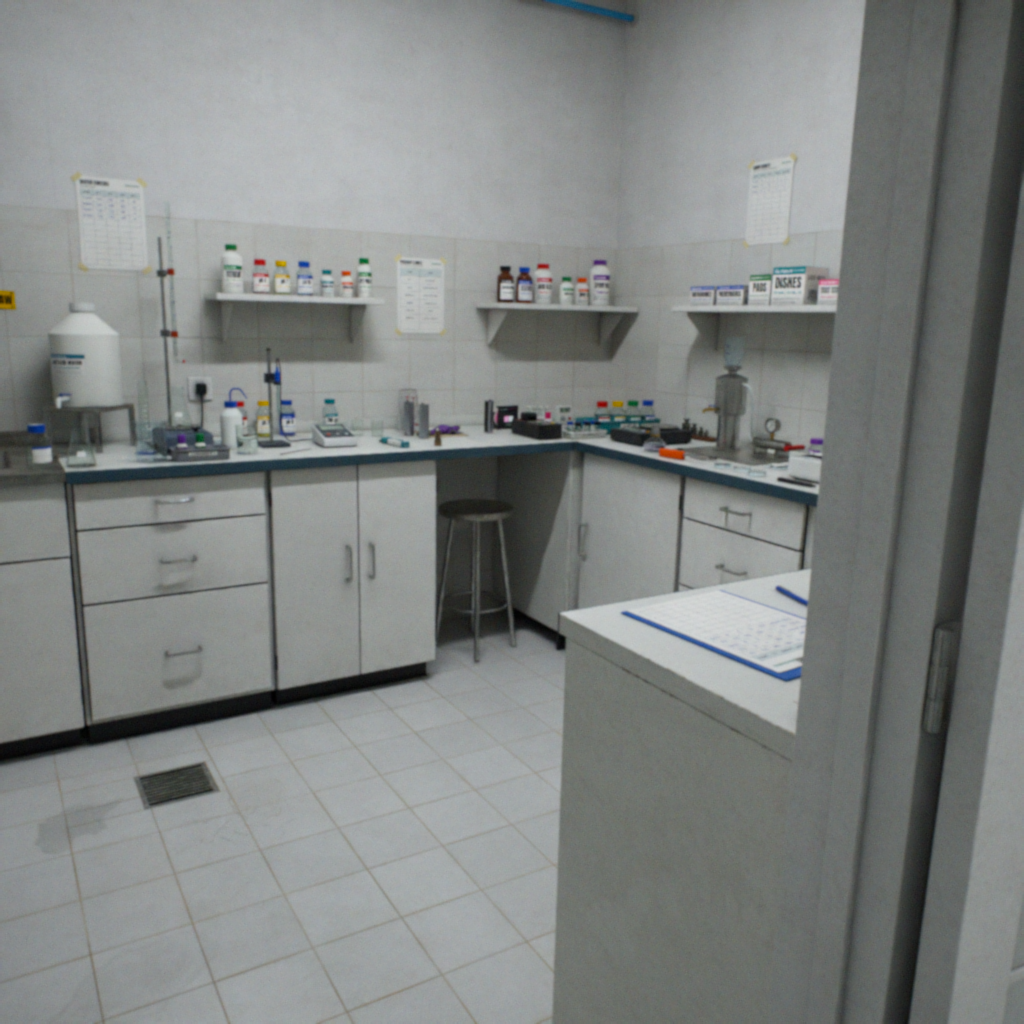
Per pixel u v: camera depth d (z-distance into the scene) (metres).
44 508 2.551
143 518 2.694
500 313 3.728
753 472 2.788
